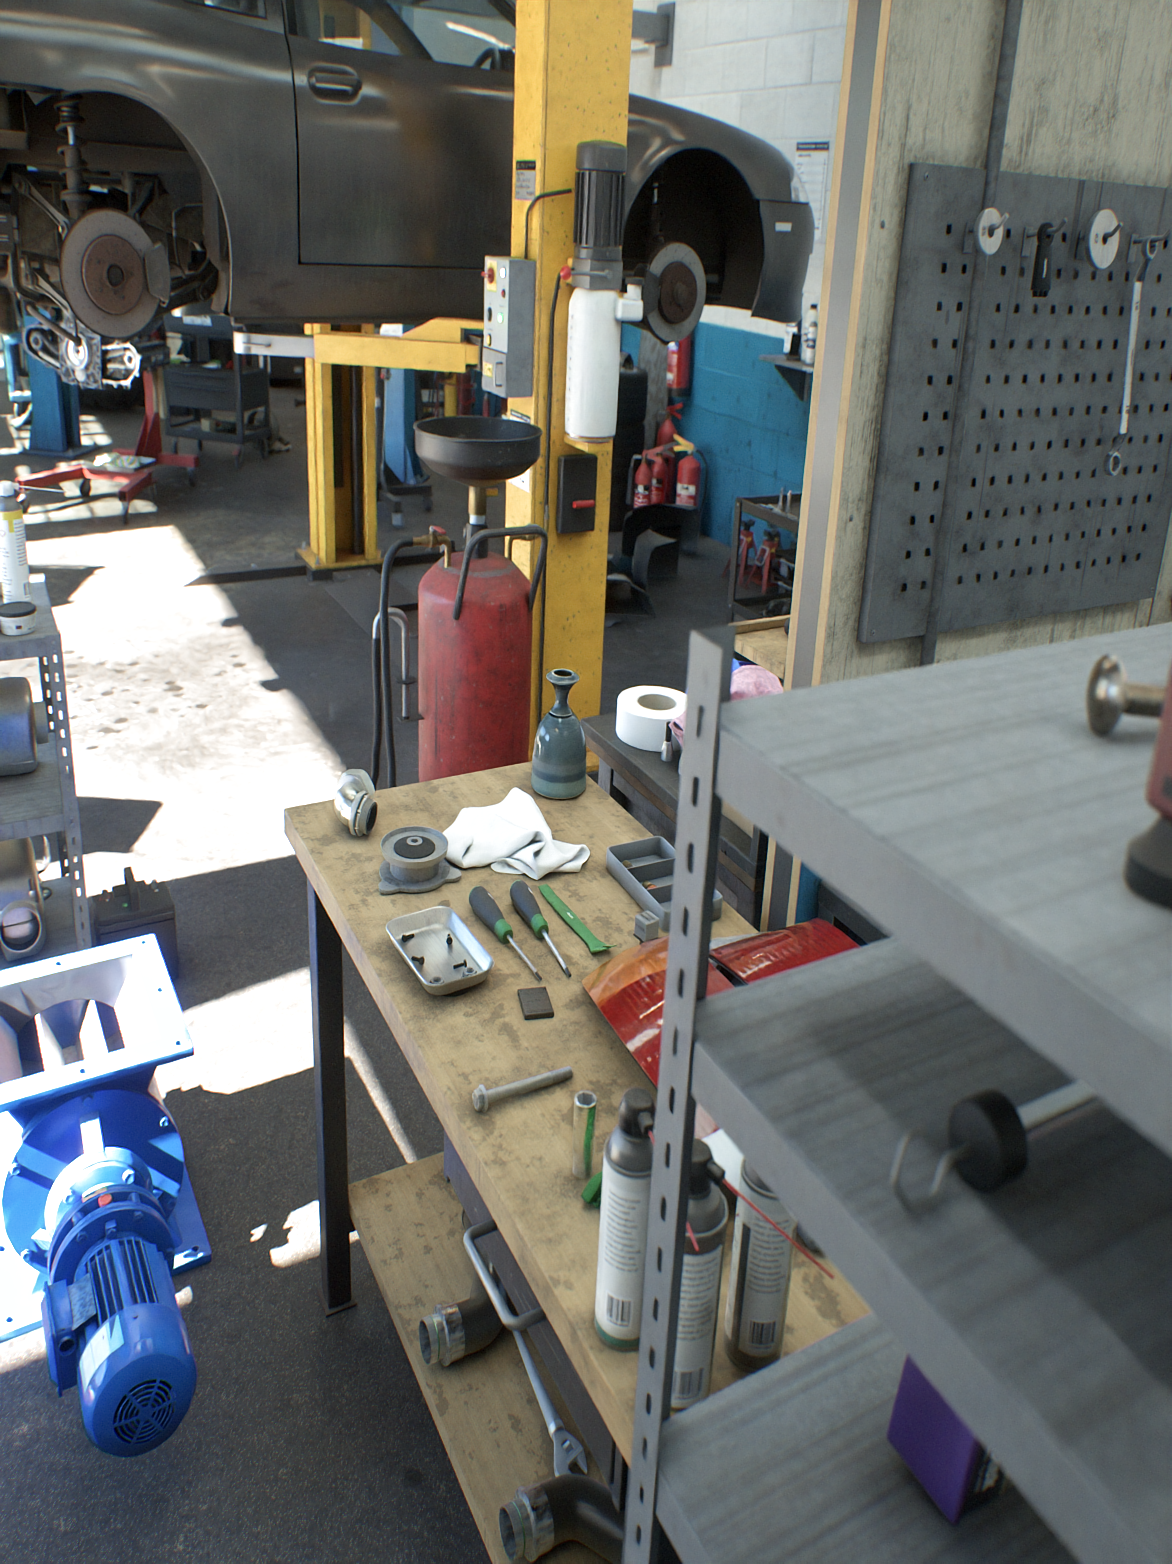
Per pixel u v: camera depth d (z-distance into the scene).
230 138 3.815
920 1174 0.676
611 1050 1.476
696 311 5.024
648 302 4.860
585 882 1.840
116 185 4.153
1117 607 1.896
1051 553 1.746
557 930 1.713
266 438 9.724
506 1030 1.499
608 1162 1.037
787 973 0.850
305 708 4.919
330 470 6.419
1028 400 1.630
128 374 7.409
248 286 4.002
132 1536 1.871
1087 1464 0.521
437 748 3.677
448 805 2.047
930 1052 0.777
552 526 4.131
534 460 3.478
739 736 0.700
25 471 8.560
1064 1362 0.568
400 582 6.600
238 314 4.044
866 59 1.404
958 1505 0.851
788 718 0.730
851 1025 0.799
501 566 3.602
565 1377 1.212
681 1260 0.891
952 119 1.451
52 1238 2.018
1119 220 1.618
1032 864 0.578
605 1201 1.052
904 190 1.445
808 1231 0.685
